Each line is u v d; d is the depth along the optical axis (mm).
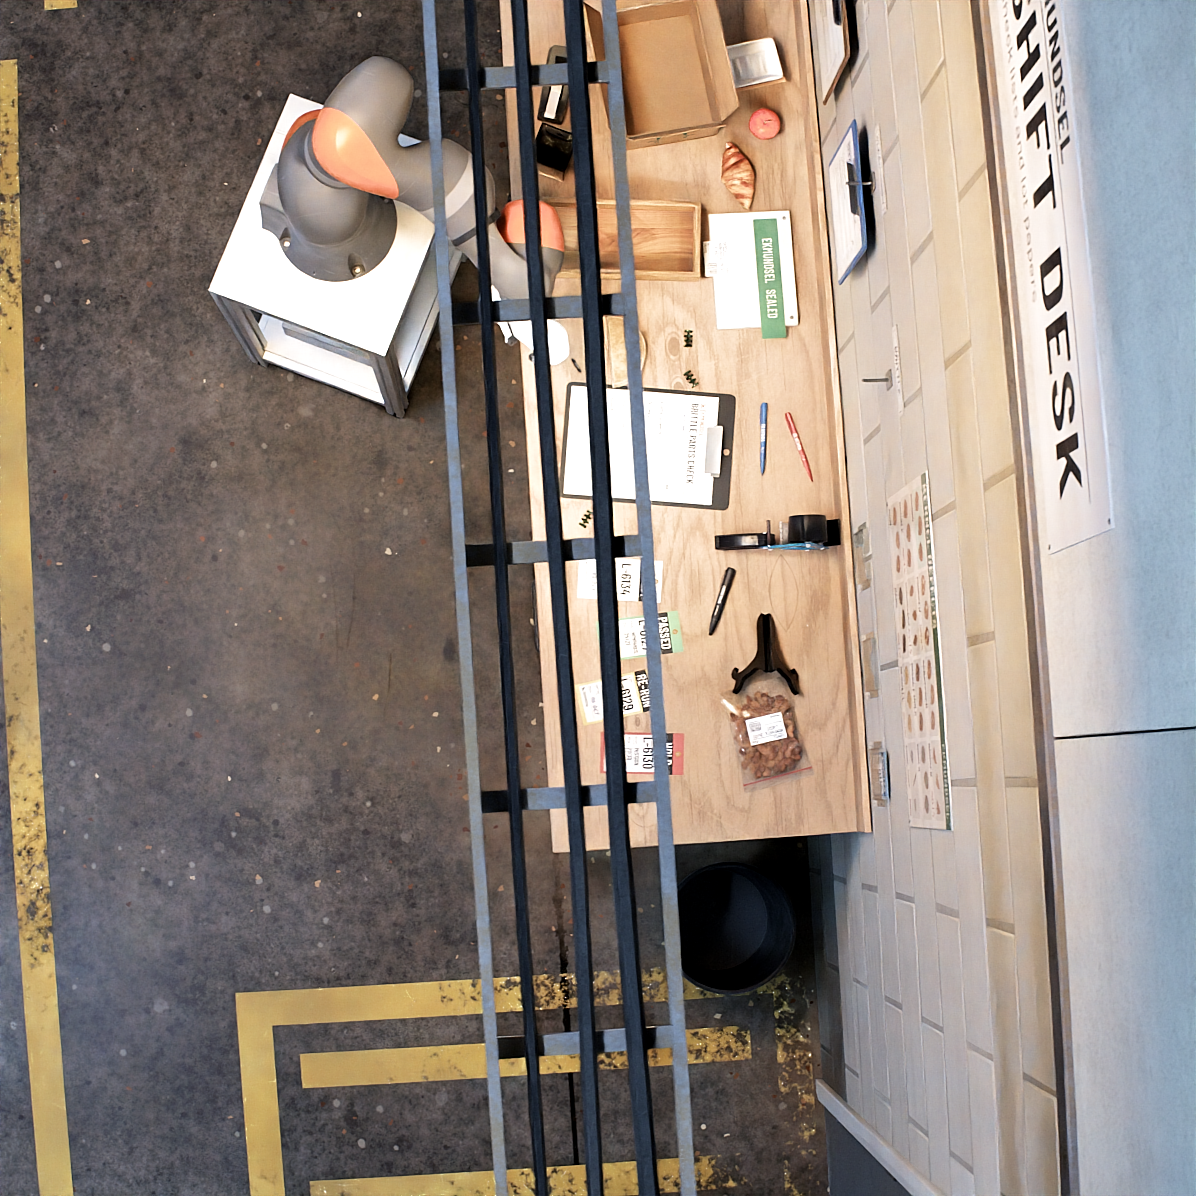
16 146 5673
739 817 4672
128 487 5624
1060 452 2863
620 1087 5566
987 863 3486
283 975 5556
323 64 5714
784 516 4718
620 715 2450
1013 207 3031
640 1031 2425
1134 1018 2663
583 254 2481
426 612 5629
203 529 5624
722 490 4713
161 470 5630
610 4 2480
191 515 5625
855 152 4099
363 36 5722
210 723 5592
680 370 4731
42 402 5631
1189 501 2343
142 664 5596
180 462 5633
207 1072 5533
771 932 5525
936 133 3500
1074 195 2699
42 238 5659
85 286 5654
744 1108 5573
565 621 2455
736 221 4744
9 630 5589
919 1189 4144
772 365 4738
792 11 4792
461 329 5680
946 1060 3908
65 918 5546
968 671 3556
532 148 2489
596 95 4764
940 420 3646
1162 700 2487
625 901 2433
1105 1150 2823
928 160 3579
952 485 3586
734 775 4678
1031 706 3135
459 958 5574
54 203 5666
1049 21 2743
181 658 5600
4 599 5593
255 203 4815
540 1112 2424
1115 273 2560
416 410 5662
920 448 3828
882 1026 4593
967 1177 3754
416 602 5630
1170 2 2263
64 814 5564
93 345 5645
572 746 2446
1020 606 3162
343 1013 5554
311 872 5576
